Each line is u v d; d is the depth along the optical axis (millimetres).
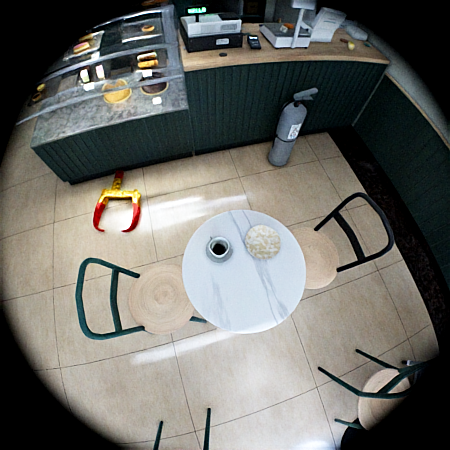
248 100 1730
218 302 938
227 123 1890
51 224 1801
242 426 1290
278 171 2146
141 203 1927
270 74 1560
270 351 1497
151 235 1809
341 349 1514
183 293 1195
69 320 1496
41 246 1713
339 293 1685
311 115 2080
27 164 2066
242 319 914
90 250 1728
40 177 2001
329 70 1640
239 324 906
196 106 1643
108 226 1822
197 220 1886
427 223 1779
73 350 1414
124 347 1455
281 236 1079
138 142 1778
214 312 920
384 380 1038
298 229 1389
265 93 1710
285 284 983
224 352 1482
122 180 2019
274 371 1443
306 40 1458
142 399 1325
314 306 1638
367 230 1928
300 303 1643
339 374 1442
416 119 1611
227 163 2156
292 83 1674
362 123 2224
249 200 1994
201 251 1027
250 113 1860
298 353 1497
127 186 1994
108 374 1372
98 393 1313
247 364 1456
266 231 1074
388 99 1817
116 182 1926
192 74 1399
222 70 1433
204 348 1486
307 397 1377
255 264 1014
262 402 1358
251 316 921
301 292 972
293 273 1006
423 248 1874
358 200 2057
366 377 1432
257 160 2190
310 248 1340
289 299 957
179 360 1445
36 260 1661
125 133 1655
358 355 1498
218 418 1306
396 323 1598
